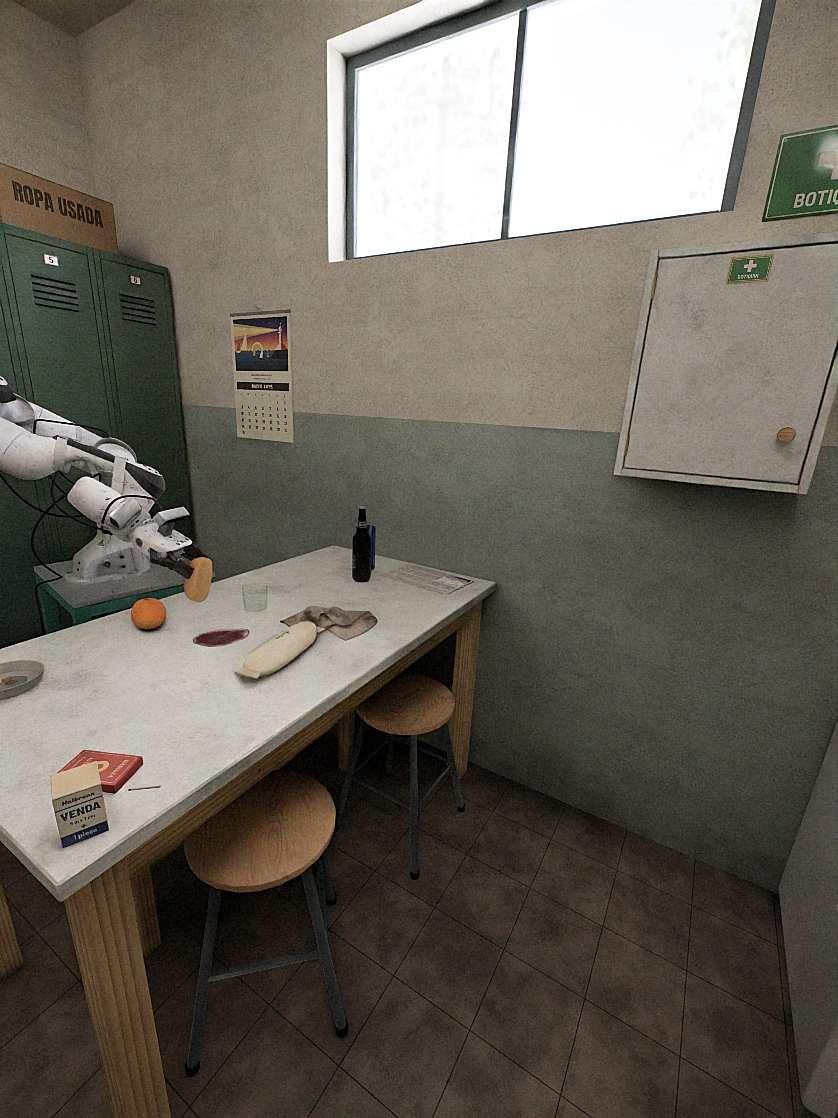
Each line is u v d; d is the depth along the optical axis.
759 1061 1.050
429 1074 1.004
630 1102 0.977
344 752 1.791
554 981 1.179
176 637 1.157
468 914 1.325
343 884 1.391
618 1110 0.965
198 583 1.176
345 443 1.845
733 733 1.385
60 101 2.074
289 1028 1.066
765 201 1.092
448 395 1.588
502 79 1.393
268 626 1.236
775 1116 0.968
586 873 1.461
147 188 2.063
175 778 0.731
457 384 1.563
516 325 1.428
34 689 0.930
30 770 0.733
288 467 2.024
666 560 1.369
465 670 1.674
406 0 1.374
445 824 1.608
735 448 1.110
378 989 1.145
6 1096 0.943
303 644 1.088
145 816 0.663
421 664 1.908
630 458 1.227
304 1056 1.022
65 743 0.792
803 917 1.153
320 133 1.602
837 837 1.064
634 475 1.231
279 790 1.104
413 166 1.580
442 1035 1.067
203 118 1.829
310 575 1.613
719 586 1.317
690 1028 1.101
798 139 1.041
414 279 1.554
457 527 1.684
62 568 1.536
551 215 1.411
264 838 0.981
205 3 1.709
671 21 1.182
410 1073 1.004
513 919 1.318
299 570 1.656
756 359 1.054
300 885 1.382
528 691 1.692
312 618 1.267
